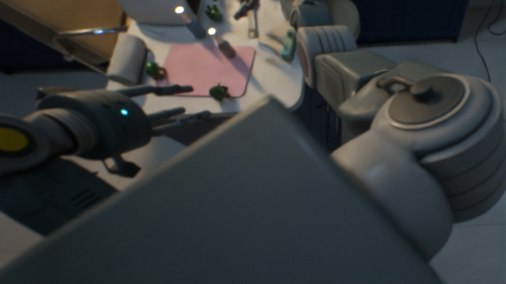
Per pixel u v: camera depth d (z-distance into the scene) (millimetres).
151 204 114
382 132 175
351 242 106
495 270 1219
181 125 495
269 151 122
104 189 366
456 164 160
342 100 321
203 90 690
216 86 655
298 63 719
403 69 254
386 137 167
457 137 156
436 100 171
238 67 715
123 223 112
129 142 406
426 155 162
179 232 110
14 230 1343
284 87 692
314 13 446
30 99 1612
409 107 178
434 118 162
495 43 1691
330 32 411
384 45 1708
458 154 155
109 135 381
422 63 249
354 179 154
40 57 1536
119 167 442
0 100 1614
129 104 409
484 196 190
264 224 110
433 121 162
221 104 678
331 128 1146
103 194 362
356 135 255
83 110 368
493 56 1655
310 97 845
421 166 162
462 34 1724
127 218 112
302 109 756
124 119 395
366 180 152
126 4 730
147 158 1463
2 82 1660
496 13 1781
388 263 103
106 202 116
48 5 921
